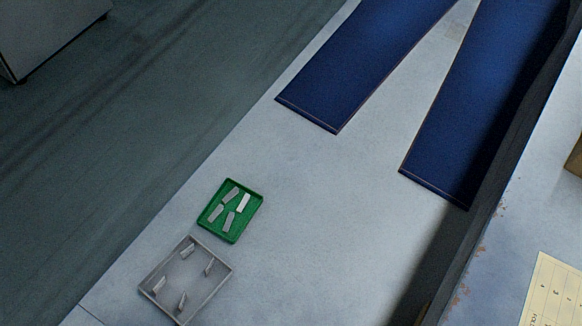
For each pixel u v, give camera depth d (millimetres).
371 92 1335
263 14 2560
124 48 2369
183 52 2388
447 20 1504
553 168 721
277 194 1163
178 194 1141
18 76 2109
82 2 2201
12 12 1918
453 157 1252
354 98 1319
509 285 626
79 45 2354
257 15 2553
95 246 1880
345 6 1495
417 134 1281
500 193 710
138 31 2430
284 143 1235
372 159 1234
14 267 1815
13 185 1974
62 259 1845
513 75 1409
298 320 1024
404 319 1044
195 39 2436
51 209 1938
